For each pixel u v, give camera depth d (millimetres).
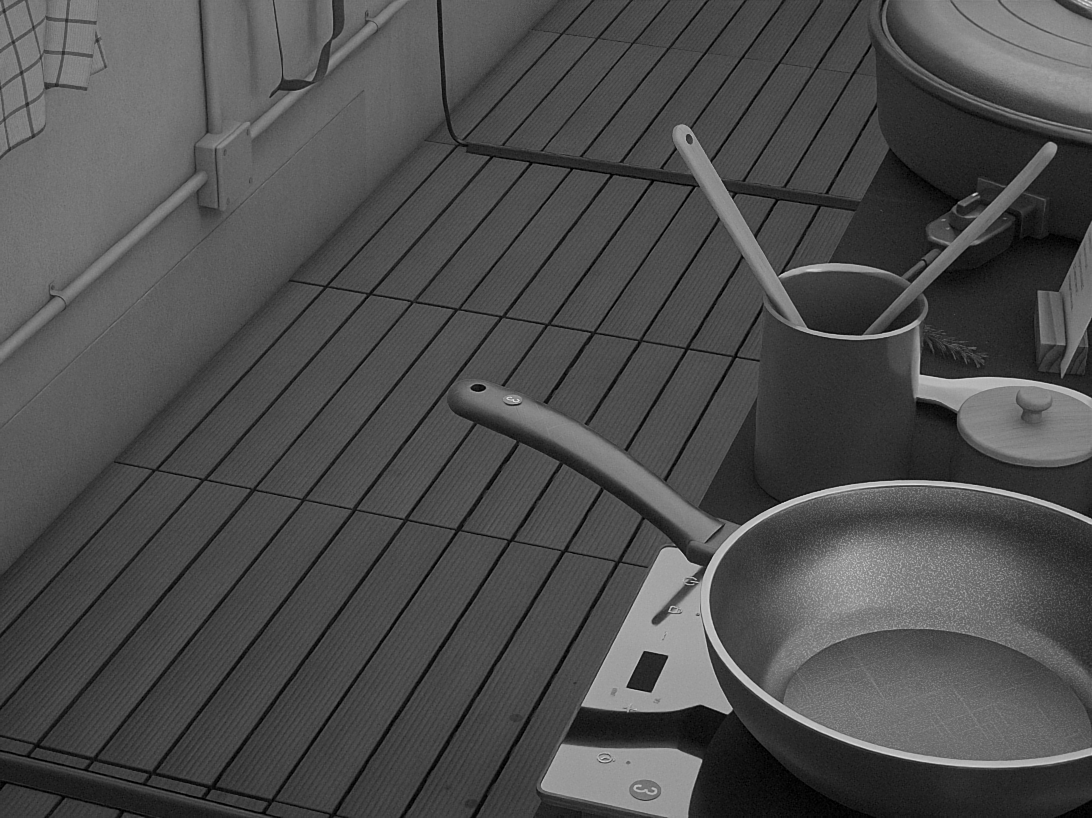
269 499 3244
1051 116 2171
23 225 2989
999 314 2122
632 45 4740
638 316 3727
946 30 2282
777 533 1557
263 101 3628
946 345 2049
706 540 1523
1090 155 2157
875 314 1860
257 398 3485
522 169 4208
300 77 3749
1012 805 1349
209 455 3343
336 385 3522
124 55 3170
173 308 3442
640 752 1470
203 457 3338
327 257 3892
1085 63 2199
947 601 1589
